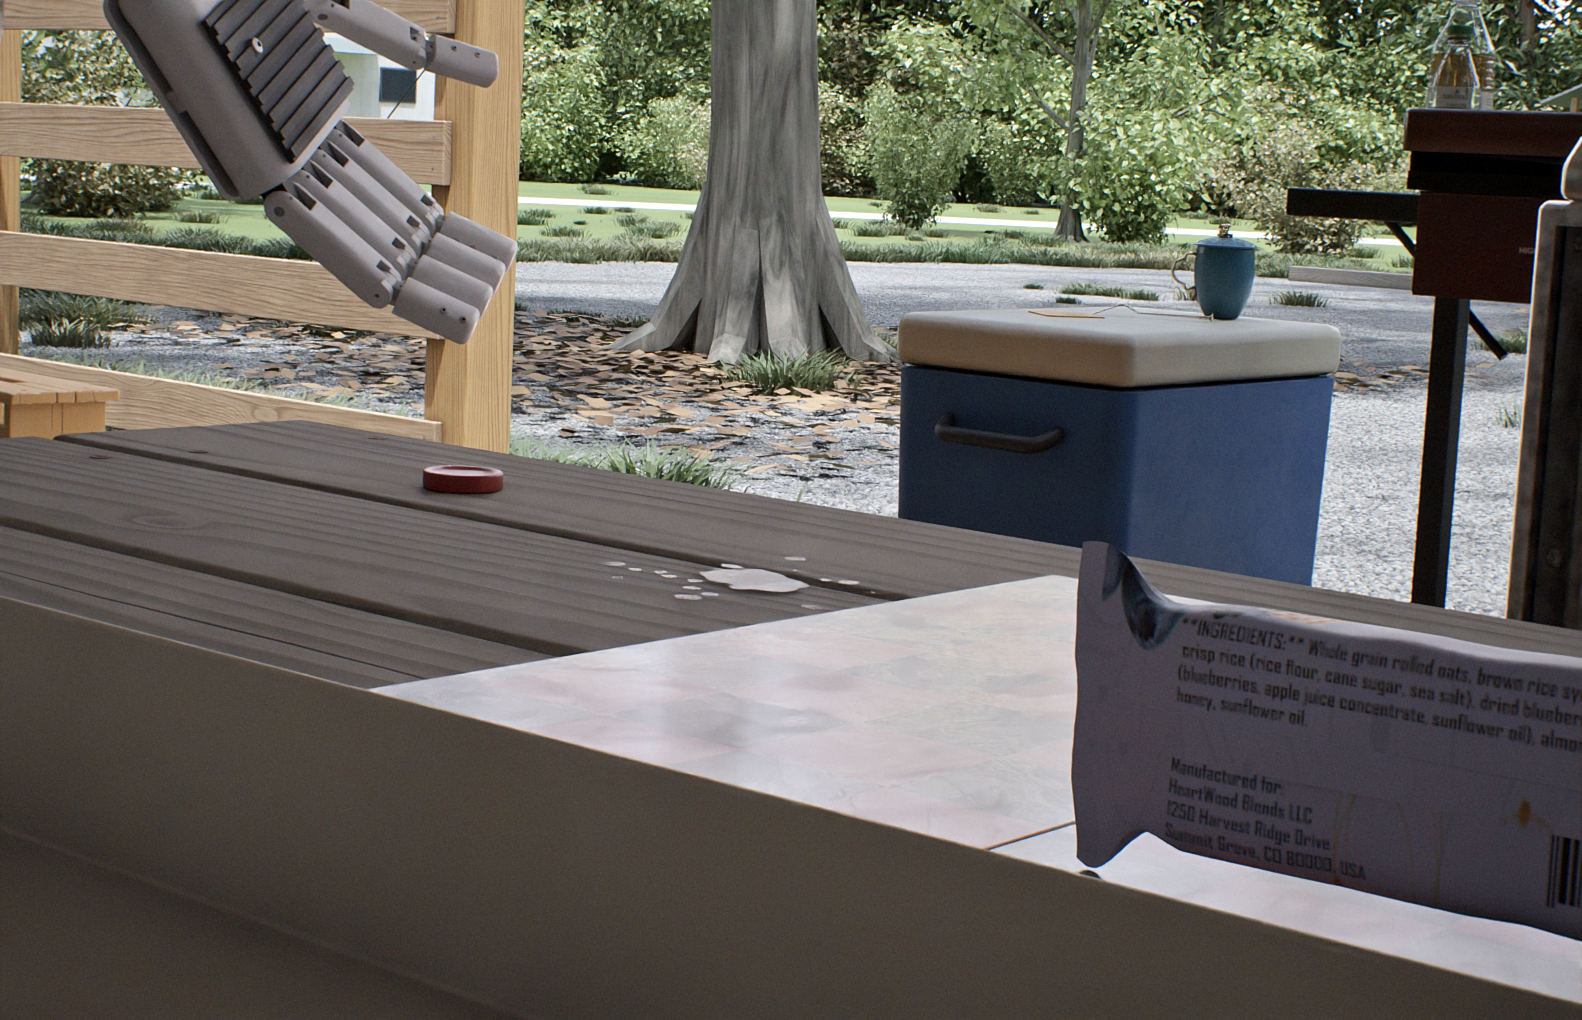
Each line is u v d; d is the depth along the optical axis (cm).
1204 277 362.4
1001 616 73.8
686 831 35.7
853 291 1043.9
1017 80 3133.6
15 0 653.1
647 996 36.4
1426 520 302.9
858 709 60.4
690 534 88.9
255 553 80.5
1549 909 41.6
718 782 35.4
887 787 53.0
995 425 335.9
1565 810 41.2
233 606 71.3
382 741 39.7
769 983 34.9
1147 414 326.5
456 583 76.8
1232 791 44.8
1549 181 282.2
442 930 39.1
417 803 39.3
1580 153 155.7
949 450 341.3
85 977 38.8
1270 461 353.0
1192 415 335.1
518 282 1606.7
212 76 86.4
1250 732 44.5
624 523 90.7
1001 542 90.6
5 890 43.0
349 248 89.3
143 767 43.8
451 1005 38.4
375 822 39.9
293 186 89.3
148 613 69.6
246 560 79.1
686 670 64.0
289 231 89.1
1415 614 79.7
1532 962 43.2
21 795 46.2
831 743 56.8
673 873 35.9
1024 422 332.8
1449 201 292.7
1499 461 833.7
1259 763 44.4
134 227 2017.1
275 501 91.9
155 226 2034.5
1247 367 344.5
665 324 1041.5
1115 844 47.1
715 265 1031.0
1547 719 41.3
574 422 812.8
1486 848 42.1
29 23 649.6
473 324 90.2
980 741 57.7
